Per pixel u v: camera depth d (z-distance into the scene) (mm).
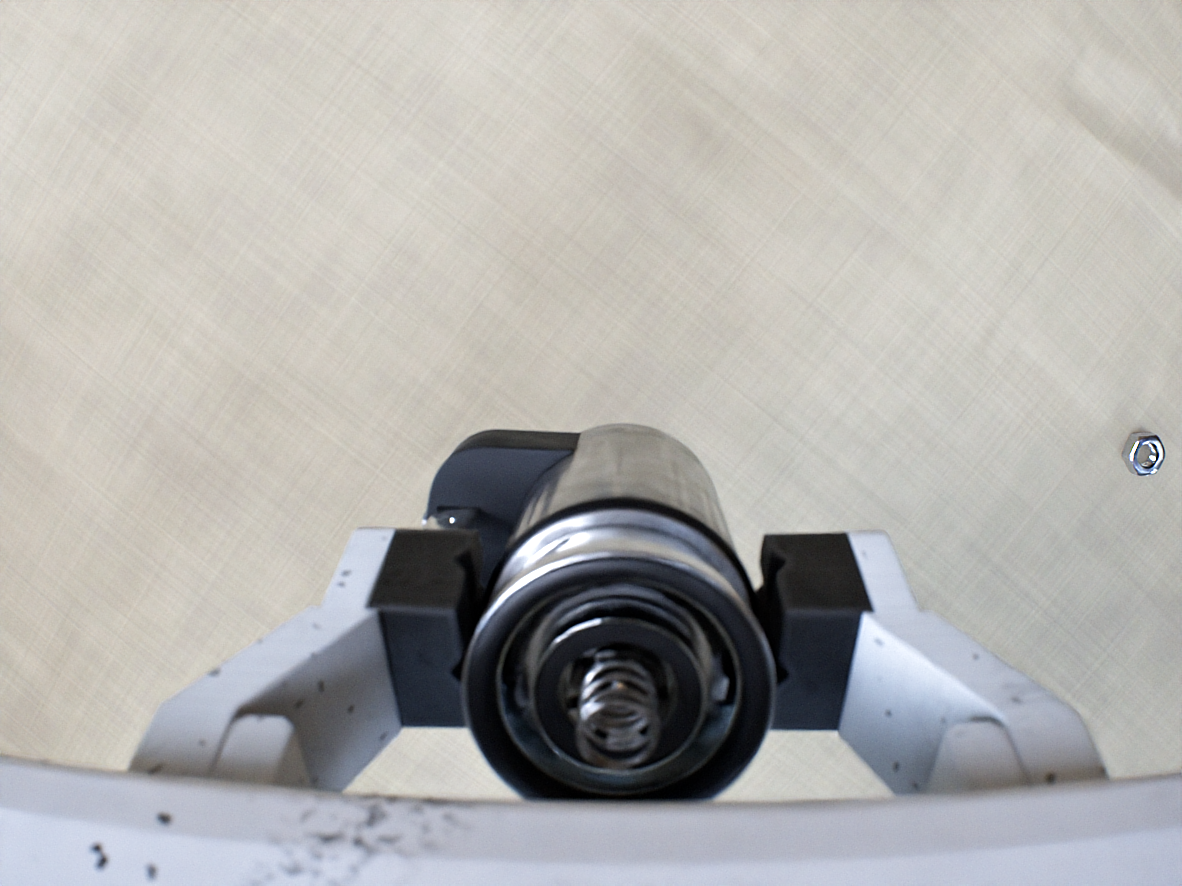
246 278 344
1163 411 347
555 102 328
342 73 327
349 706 91
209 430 357
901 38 320
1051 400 348
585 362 349
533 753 94
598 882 54
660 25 321
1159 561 361
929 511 358
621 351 348
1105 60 318
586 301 344
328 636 87
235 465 360
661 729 92
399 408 354
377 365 350
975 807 59
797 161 331
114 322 348
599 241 339
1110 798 58
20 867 52
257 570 369
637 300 343
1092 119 323
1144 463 350
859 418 351
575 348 348
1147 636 368
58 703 386
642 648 91
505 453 135
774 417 352
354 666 90
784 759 382
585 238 339
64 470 362
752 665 88
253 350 350
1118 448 351
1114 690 374
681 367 348
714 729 94
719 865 55
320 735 88
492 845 57
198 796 60
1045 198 331
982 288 339
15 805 57
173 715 76
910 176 331
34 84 327
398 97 329
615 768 83
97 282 345
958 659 83
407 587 95
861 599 93
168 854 55
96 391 354
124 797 59
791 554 100
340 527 364
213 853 55
